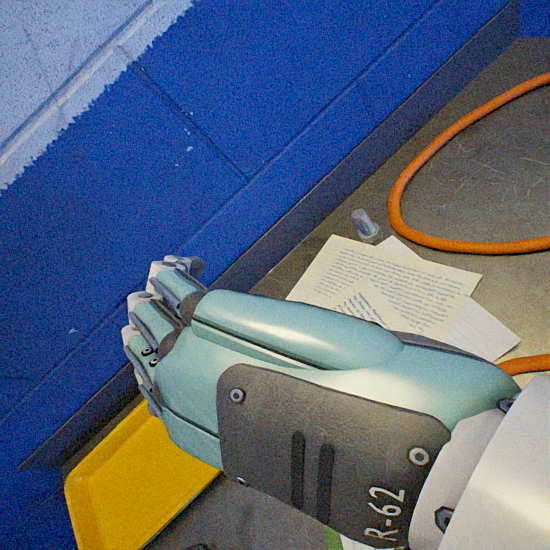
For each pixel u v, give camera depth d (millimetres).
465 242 407
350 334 60
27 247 341
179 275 88
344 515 55
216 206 434
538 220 394
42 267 361
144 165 355
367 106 468
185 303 74
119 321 460
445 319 389
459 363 56
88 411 523
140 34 288
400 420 51
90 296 413
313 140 453
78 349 451
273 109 395
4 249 331
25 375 431
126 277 425
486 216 426
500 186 435
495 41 516
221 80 345
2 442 477
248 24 328
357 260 484
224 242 476
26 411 467
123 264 411
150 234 407
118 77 298
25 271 354
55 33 260
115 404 547
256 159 424
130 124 325
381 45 422
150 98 321
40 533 674
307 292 499
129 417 504
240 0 312
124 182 354
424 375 54
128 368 513
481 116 493
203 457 76
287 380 60
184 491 440
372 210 515
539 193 408
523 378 331
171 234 423
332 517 57
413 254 448
